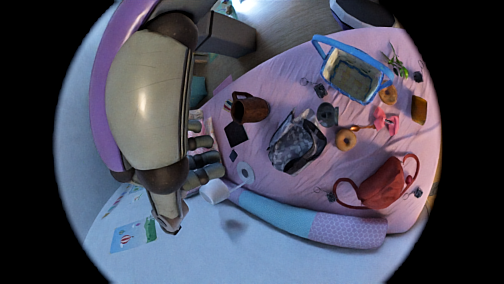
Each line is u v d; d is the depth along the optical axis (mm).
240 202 784
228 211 881
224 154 1031
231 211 876
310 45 320
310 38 644
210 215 849
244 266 376
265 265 366
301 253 381
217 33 708
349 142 322
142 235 508
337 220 342
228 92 772
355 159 326
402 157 156
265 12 772
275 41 883
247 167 804
